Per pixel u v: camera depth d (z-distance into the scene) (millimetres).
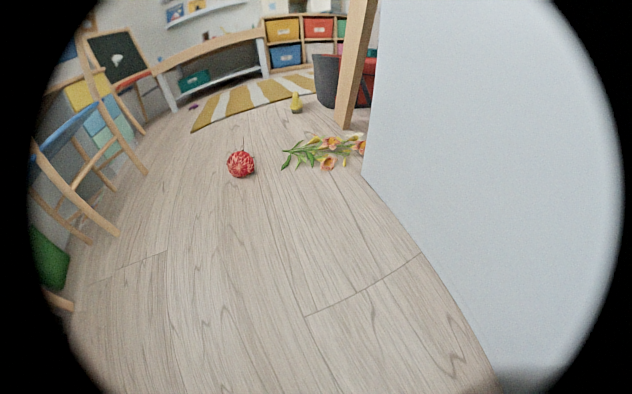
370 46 3631
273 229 263
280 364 133
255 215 282
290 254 236
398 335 152
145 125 1000
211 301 180
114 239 220
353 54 263
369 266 220
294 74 1122
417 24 89
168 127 705
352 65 284
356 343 152
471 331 129
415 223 223
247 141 449
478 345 110
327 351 146
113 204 308
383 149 237
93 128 240
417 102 145
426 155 165
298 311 182
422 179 184
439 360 115
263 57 1013
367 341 152
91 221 247
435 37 84
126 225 255
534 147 53
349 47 260
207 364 114
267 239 252
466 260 143
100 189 385
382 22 119
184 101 1222
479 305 122
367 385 111
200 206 297
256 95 778
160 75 663
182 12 555
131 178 398
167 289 178
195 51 694
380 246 239
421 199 197
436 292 182
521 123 57
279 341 154
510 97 57
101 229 232
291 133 460
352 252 235
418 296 183
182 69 1023
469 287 139
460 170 128
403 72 140
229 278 207
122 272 172
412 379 106
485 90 73
